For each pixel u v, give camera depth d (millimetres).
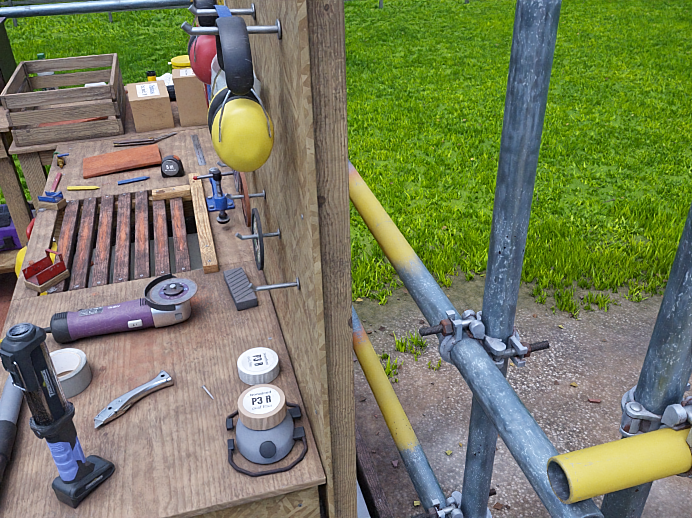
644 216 8484
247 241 1777
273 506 1119
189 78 2473
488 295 897
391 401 1404
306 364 1109
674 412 683
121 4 3011
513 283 874
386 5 21351
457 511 1136
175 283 1451
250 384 1287
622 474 654
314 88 753
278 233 1157
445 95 13081
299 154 821
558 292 7128
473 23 18556
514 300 893
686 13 18916
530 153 770
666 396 701
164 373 1294
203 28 777
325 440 1043
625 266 7498
